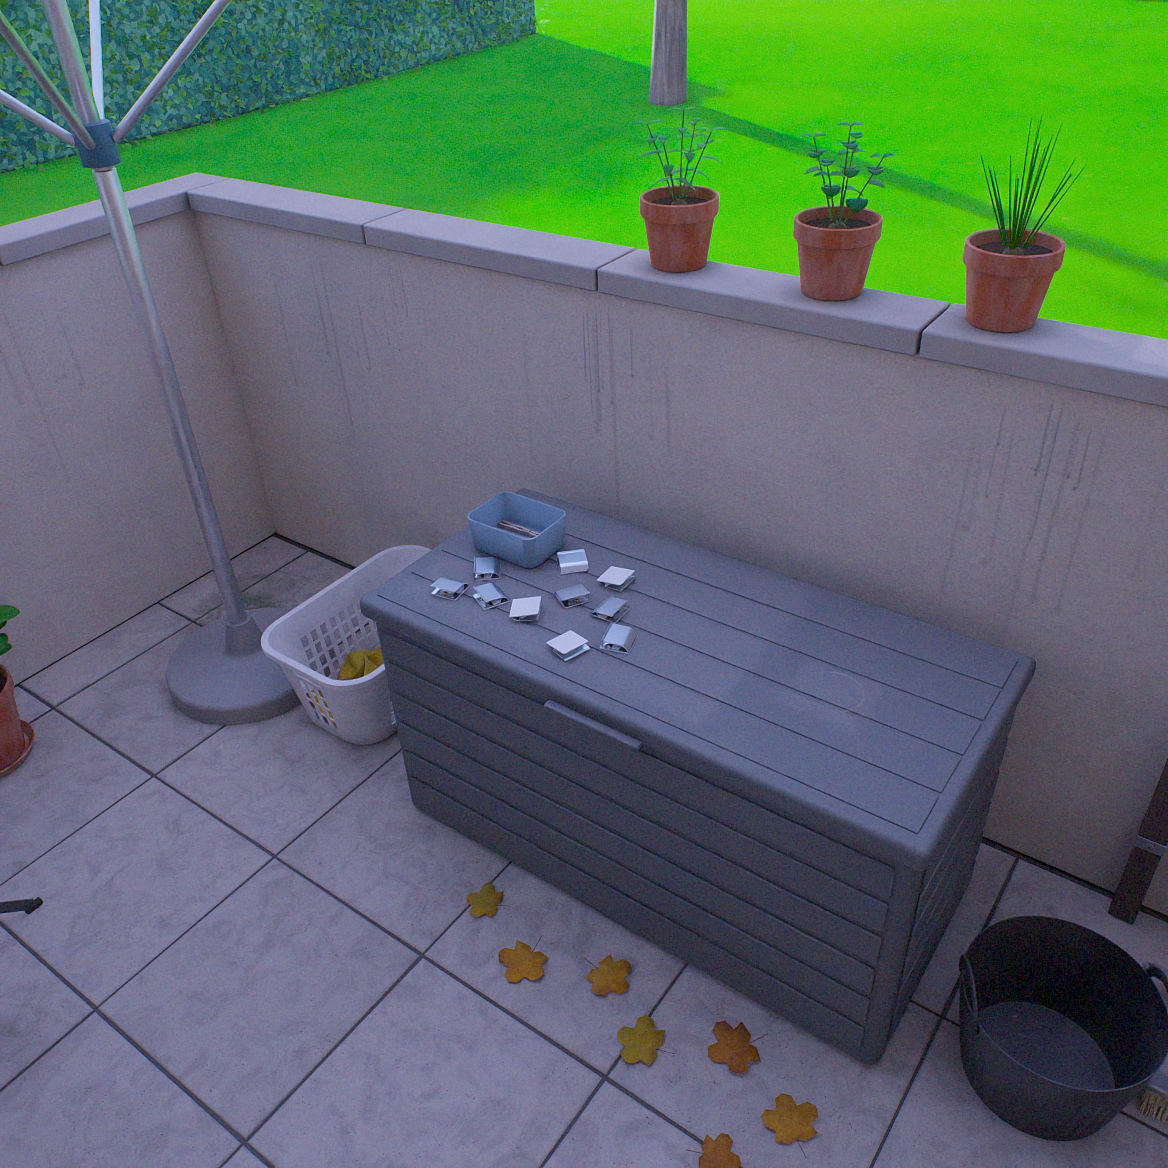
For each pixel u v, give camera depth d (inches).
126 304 97.70
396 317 90.37
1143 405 57.32
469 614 70.30
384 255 87.42
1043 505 63.64
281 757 90.72
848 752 57.96
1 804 87.63
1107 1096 56.05
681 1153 61.50
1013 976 67.25
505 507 78.87
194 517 111.55
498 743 71.82
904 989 62.50
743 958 66.97
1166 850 70.60
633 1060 65.96
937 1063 65.28
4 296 88.47
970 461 65.07
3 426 91.82
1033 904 74.63
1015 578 67.23
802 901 60.12
